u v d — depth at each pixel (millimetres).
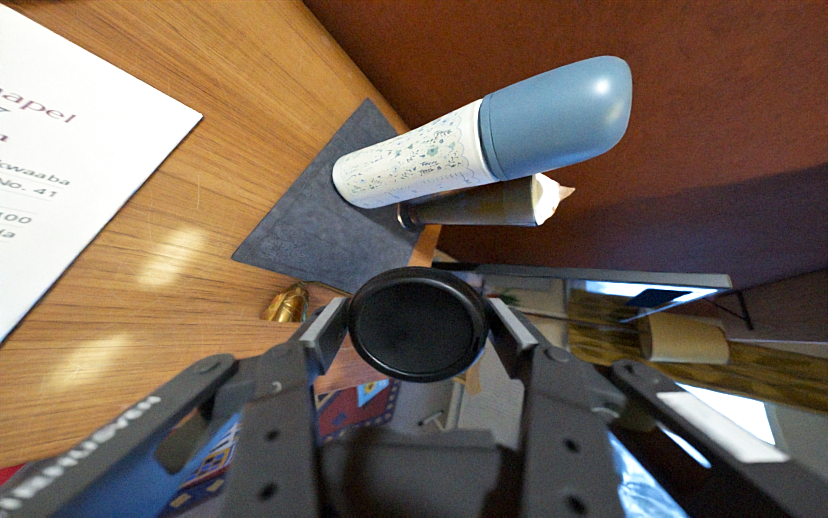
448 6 189
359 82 240
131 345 115
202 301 137
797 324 586
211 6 143
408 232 295
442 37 211
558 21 185
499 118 109
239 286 152
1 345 89
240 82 155
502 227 625
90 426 105
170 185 127
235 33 153
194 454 53
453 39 211
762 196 335
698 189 344
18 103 92
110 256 110
